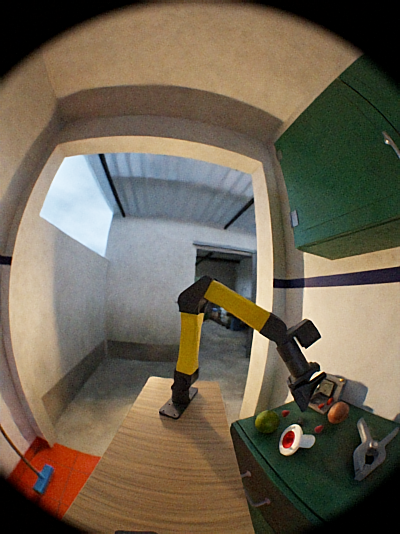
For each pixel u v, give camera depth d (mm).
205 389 540
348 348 365
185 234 2798
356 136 142
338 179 247
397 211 112
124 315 2439
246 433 287
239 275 7526
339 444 126
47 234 832
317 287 570
